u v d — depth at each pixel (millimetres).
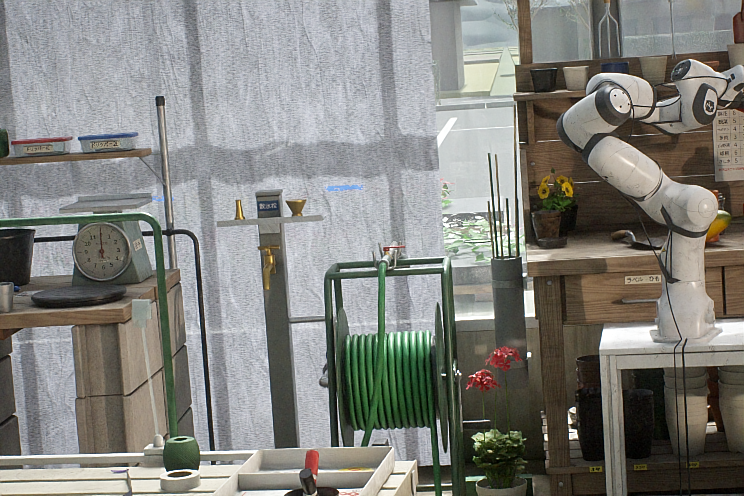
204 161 5370
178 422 4961
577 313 4795
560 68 5474
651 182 4329
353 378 4614
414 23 5254
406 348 4635
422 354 4620
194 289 5416
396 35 5270
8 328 4393
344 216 5340
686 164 5475
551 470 4858
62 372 5452
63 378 5454
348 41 5269
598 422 4876
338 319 4641
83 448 4409
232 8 5280
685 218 4327
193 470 2675
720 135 5453
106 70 5328
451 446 4602
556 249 4955
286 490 2552
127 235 4820
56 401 5469
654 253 4394
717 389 5115
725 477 4838
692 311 4348
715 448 4956
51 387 5469
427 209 5320
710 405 5161
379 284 4513
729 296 4758
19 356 5459
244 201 5355
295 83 5302
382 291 4501
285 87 5312
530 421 5774
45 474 2792
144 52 5336
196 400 5452
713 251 4690
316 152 5326
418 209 5327
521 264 5480
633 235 4948
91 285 4662
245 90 5307
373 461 2682
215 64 5316
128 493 2555
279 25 5293
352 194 5328
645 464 4835
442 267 4662
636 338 4427
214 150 5359
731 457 4840
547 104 5487
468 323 5754
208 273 5412
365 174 5310
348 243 5349
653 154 5480
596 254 4780
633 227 5383
